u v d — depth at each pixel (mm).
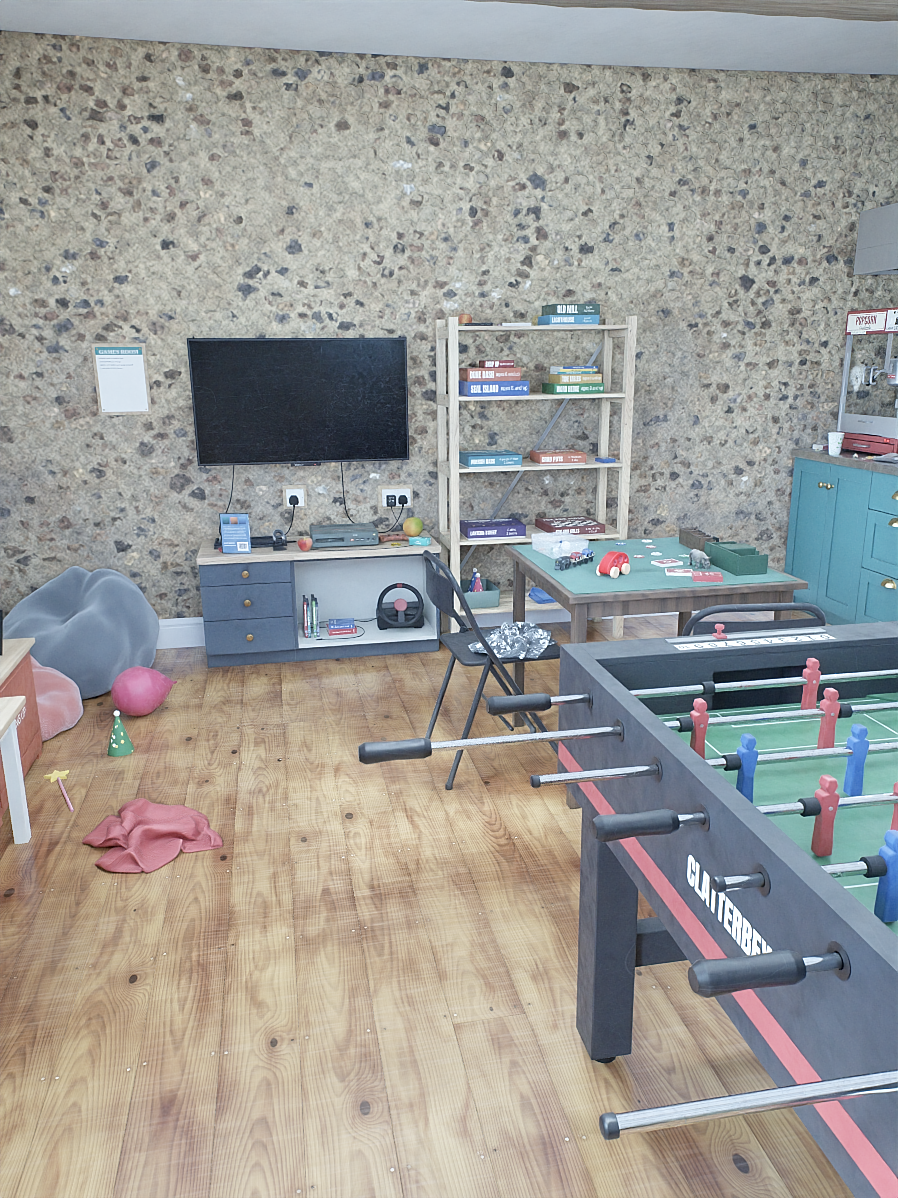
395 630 4645
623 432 4517
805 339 4992
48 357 4295
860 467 4522
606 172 4565
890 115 4764
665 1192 1655
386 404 4506
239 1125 1804
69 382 4343
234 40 4057
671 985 2179
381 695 4032
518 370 4355
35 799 3128
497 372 4344
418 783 3203
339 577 4775
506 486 4880
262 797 3116
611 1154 1731
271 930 2399
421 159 4383
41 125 4058
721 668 1775
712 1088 1881
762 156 4696
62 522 4495
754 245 4806
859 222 4724
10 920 2464
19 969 2269
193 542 4643
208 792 3157
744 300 4872
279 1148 1751
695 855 1258
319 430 4476
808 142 4719
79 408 4373
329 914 2463
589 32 3998
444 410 4628
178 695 4061
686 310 4827
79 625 4000
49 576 4551
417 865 2692
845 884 1212
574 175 4536
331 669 4373
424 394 4668
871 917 934
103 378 4344
